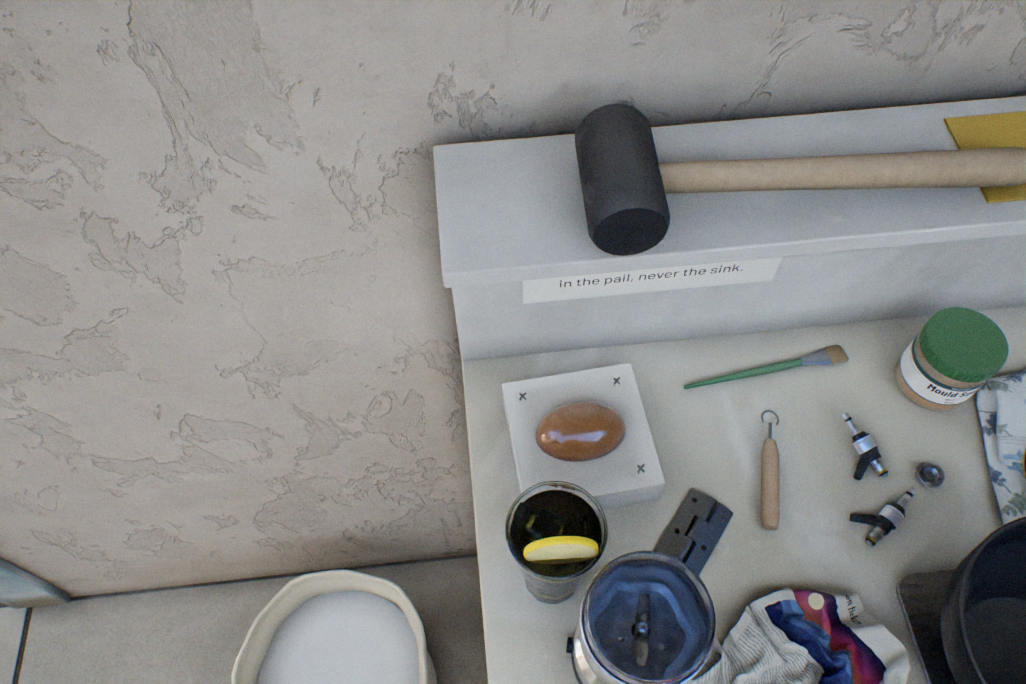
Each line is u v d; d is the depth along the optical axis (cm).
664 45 61.5
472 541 159.3
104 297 80.5
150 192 68.9
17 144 63.0
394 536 151.7
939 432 86.4
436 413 110.1
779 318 90.7
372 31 57.7
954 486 83.2
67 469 112.7
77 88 59.1
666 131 65.5
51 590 153.4
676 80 64.5
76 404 97.8
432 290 85.5
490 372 90.6
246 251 76.8
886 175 59.1
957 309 84.1
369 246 78.2
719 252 59.6
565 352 91.8
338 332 90.5
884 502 82.4
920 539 80.4
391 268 81.5
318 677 131.9
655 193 55.2
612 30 59.8
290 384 99.2
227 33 56.6
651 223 55.7
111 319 83.8
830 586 78.1
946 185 60.3
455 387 104.4
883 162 59.0
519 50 60.4
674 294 84.2
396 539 153.3
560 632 76.1
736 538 80.6
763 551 79.9
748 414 87.6
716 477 83.9
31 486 116.1
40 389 94.0
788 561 79.4
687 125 65.8
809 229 60.2
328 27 57.0
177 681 154.0
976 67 66.8
